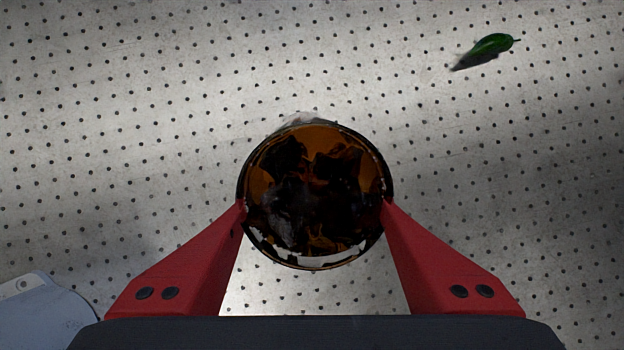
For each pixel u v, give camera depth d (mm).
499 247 419
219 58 420
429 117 424
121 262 405
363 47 426
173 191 411
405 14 429
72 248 404
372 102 423
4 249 402
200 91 417
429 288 84
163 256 407
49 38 421
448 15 431
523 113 428
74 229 405
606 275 421
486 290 80
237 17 423
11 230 403
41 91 412
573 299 419
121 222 407
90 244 405
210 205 411
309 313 409
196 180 412
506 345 59
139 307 77
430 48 428
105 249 405
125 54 417
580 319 418
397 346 59
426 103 425
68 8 417
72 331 369
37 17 416
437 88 426
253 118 418
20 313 341
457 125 425
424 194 420
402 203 418
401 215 124
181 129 415
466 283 84
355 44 426
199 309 83
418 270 93
